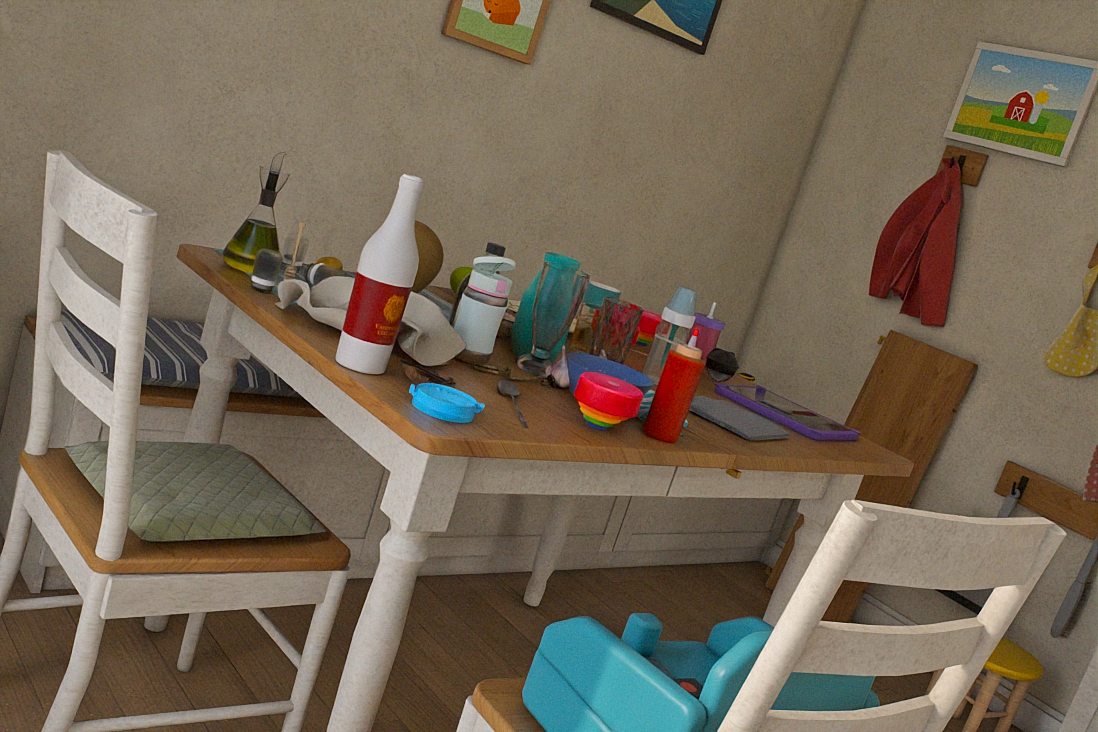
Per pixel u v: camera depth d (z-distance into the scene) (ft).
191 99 7.836
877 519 3.353
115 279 7.963
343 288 5.708
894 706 4.027
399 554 4.955
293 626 7.648
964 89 10.790
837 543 3.312
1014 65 10.426
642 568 10.802
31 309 7.671
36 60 7.125
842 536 3.301
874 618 10.988
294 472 7.854
